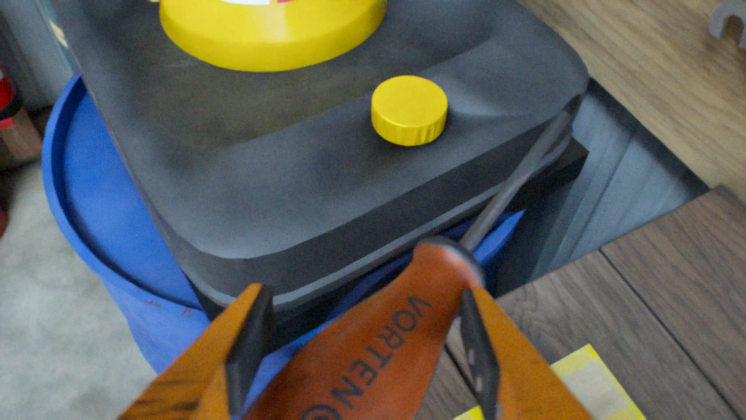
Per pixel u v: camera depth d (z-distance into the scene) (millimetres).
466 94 397
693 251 432
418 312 114
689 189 590
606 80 567
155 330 485
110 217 489
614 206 704
